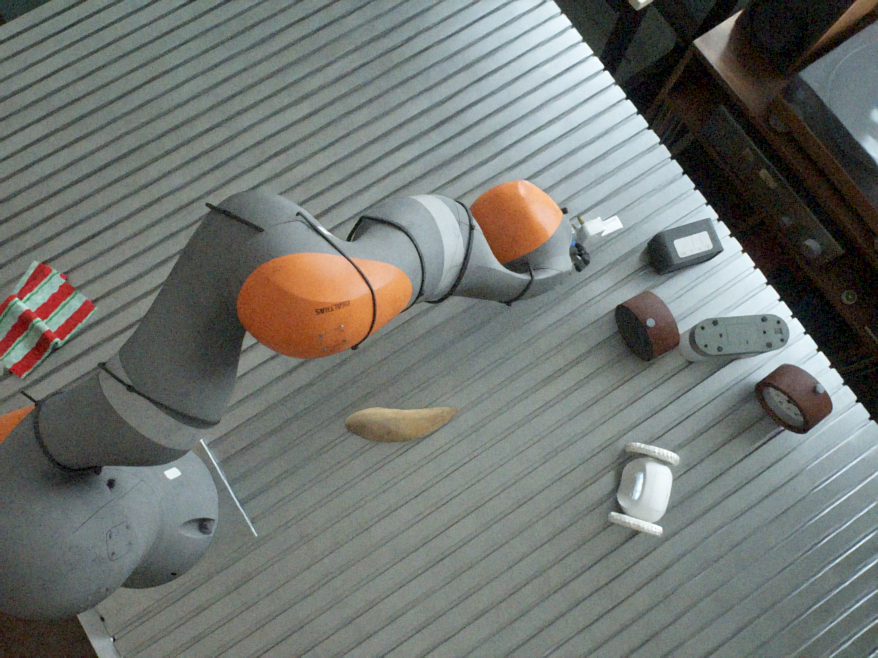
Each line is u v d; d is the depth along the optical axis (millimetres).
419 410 1209
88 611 1162
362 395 1247
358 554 1191
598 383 1265
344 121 1358
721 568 1204
